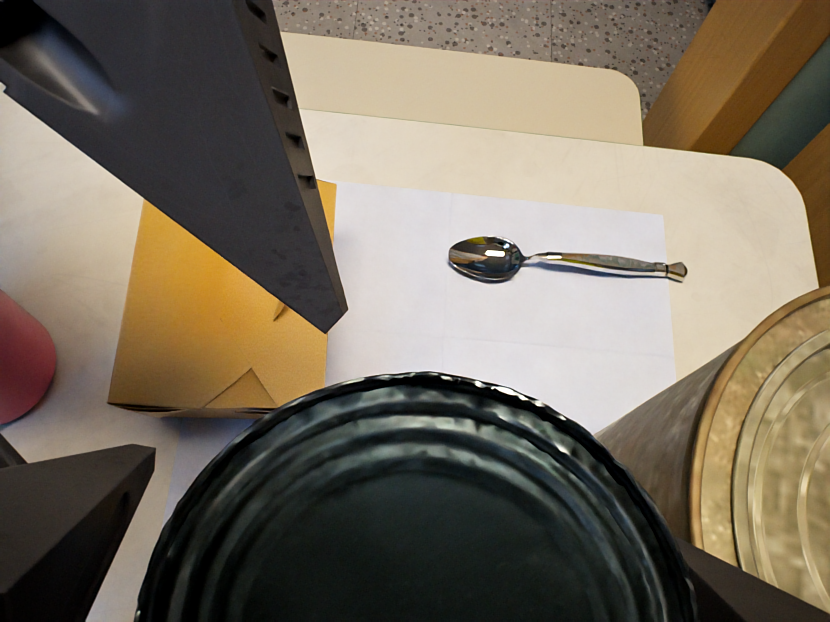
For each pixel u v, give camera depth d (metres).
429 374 0.104
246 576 0.105
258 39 0.089
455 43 1.368
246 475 0.106
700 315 0.450
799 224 0.484
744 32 0.686
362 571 0.105
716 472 0.182
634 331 0.441
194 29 0.081
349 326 0.424
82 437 0.386
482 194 0.469
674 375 0.432
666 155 0.496
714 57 0.750
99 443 0.386
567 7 1.432
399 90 0.830
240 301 0.355
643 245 0.465
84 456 0.106
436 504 0.106
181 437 0.390
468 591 0.104
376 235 0.450
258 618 0.105
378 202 0.459
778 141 0.785
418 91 0.832
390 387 0.107
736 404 0.189
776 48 0.645
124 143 0.085
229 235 0.093
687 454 0.188
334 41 0.849
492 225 0.460
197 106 0.085
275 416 0.105
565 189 0.477
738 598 0.103
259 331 0.350
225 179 0.089
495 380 0.420
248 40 0.084
